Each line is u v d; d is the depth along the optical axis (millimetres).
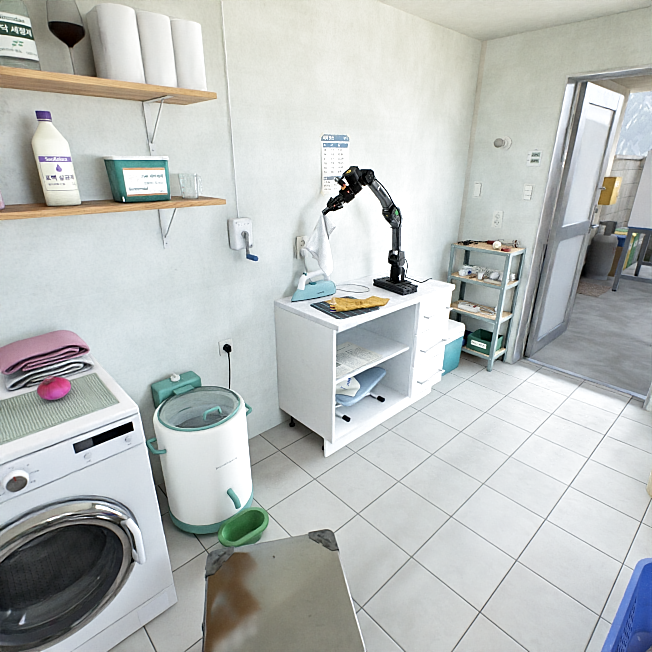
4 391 1225
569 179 2865
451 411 2635
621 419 2563
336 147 2199
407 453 2253
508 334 3177
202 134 1695
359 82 2184
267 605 1135
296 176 2076
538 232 2869
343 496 1962
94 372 1337
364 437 2382
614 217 6244
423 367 2537
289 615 1110
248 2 1673
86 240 1514
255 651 1028
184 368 1944
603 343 3638
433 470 2131
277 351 2303
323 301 2176
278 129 1931
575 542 1732
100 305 1610
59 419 1089
